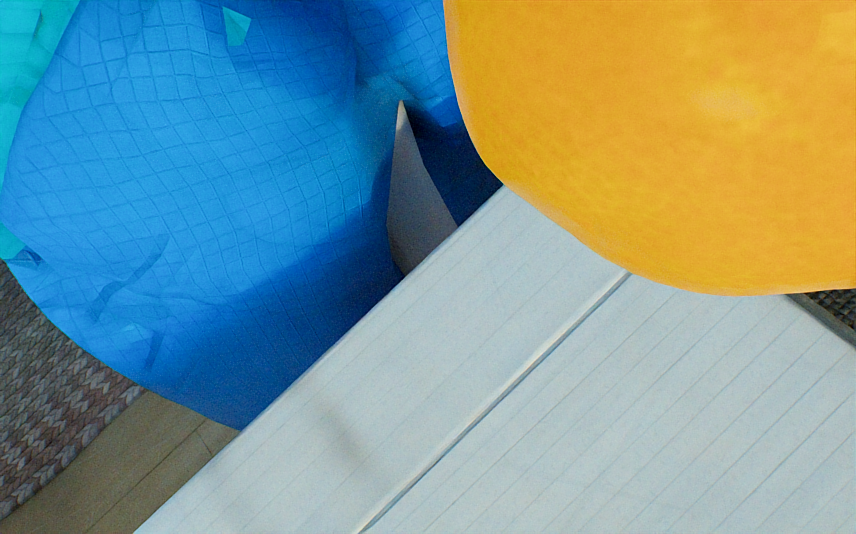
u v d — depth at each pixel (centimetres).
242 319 23.6
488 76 5.7
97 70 17.4
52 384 115.9
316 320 24.1
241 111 18.5
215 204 19.4
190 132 18.2
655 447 14.1
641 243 6.0
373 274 23.6
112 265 20.1
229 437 103.4
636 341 15.1
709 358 14.5
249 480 16.4
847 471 13.0
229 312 23.2
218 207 19.5
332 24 19.3
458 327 16.4
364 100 21.9
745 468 13.5
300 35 18.8
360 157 20.9
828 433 13.3
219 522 16.2
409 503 15.1
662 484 13.8
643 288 15.5
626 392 14.7
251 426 16.9
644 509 13.7
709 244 5.6
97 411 111.2
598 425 14.6
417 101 22.8
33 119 17.4
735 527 13.2
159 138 18.1
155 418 108.4
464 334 16.3
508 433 15.1
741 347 14.4
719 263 5.8
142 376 26.5
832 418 13.4
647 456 14.1
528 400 15.2
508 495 14.6
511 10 5.3
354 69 20.7
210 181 19.0
